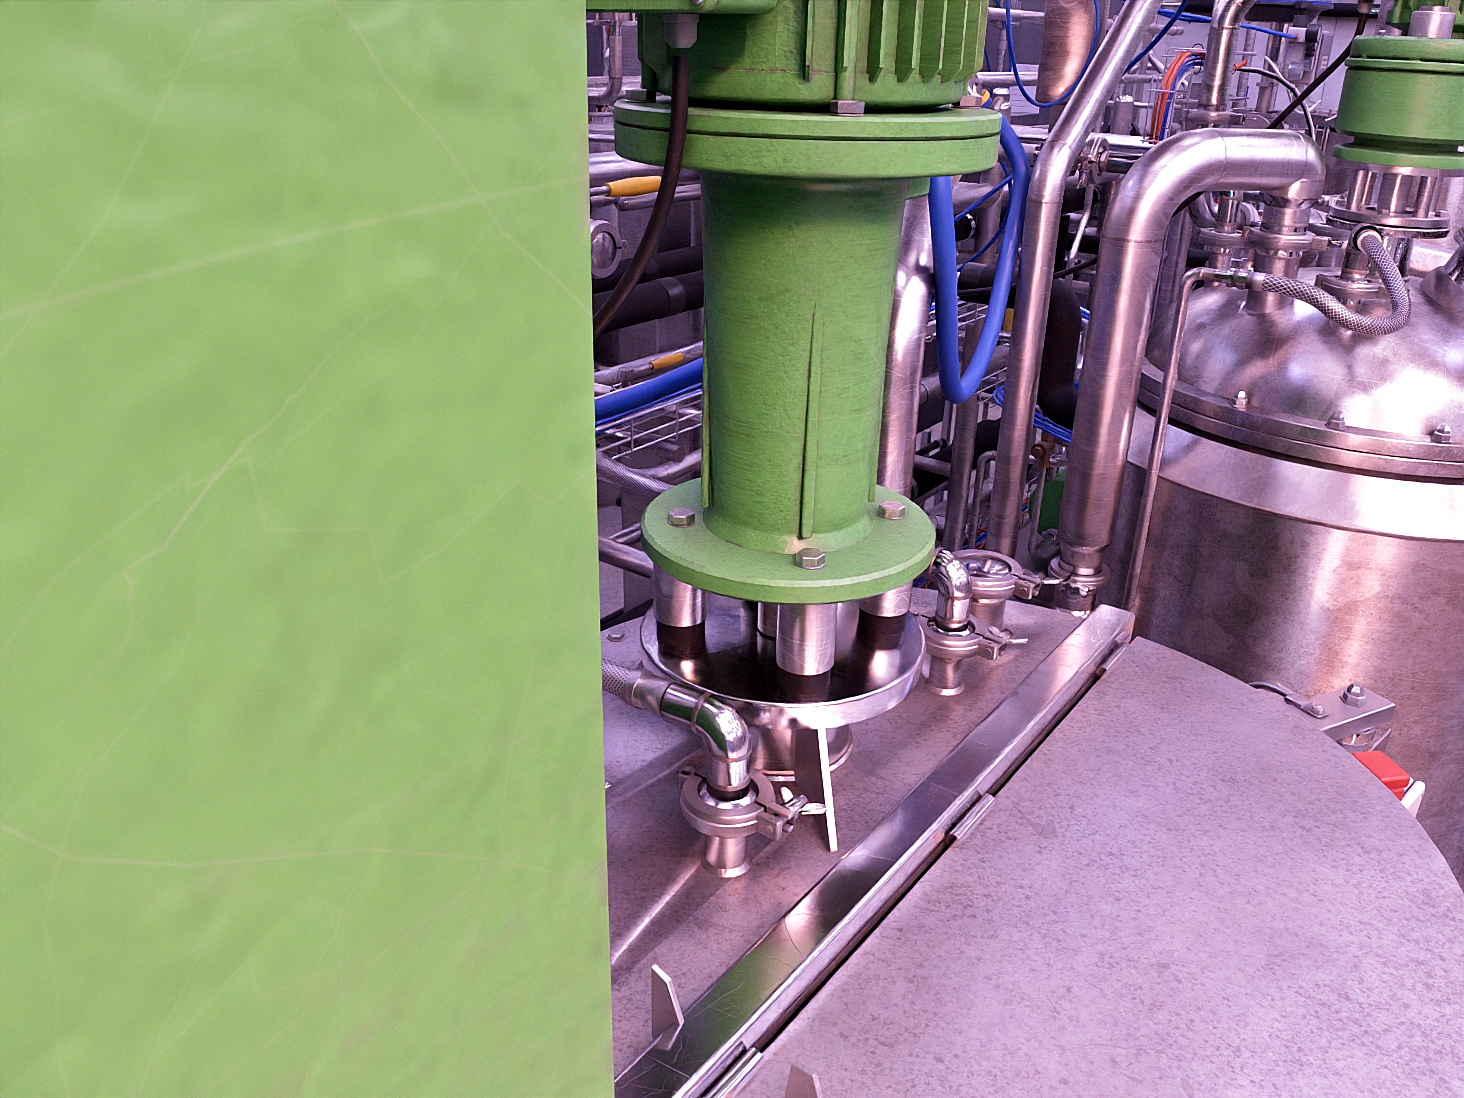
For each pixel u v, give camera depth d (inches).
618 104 27.92
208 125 2.41
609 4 23.46
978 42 27.22
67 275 2.26
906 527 33.35
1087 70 53.40
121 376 2.40
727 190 28.20
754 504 31.37
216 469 2.64
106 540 2.47
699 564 30.72
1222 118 64.42
